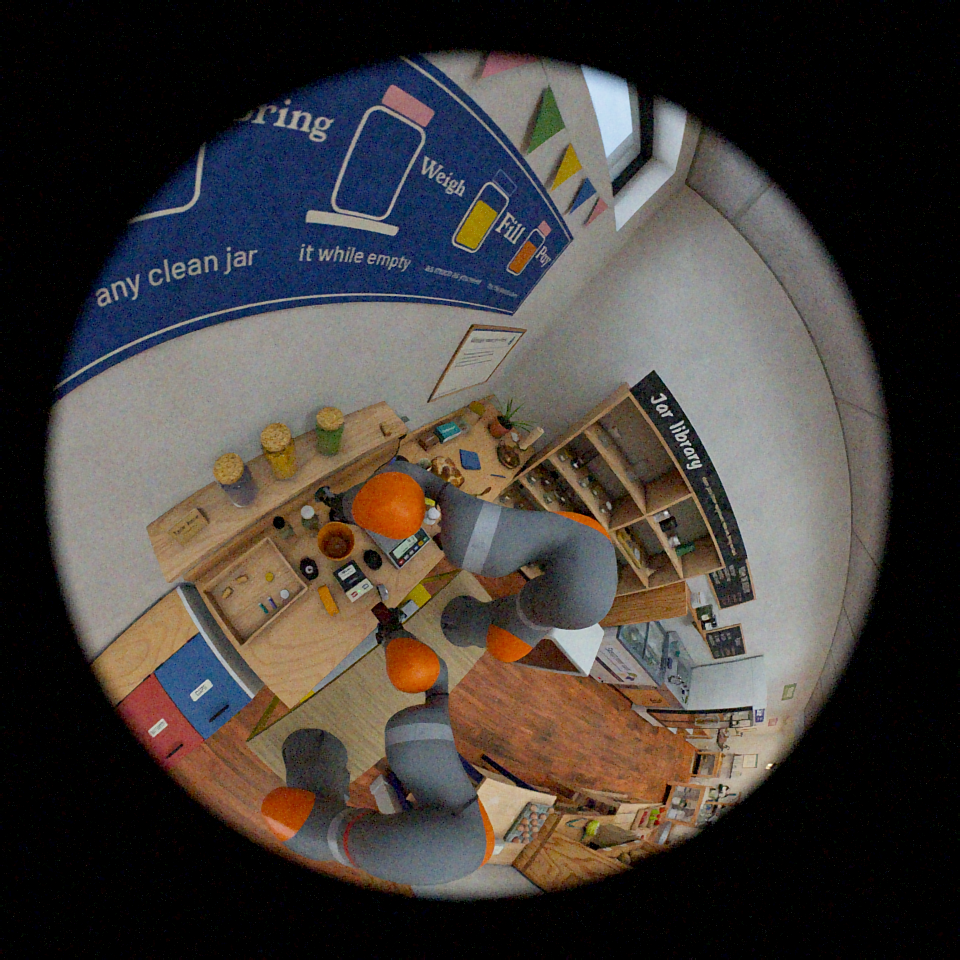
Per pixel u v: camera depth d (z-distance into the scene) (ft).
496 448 5.272
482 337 2.784
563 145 0.563
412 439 4.117
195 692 0.752
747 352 2.101
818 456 1.512
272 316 0.795
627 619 4.638
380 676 2.092
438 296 1.596
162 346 0.384
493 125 0.377
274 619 1.753
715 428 3.159
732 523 2.710
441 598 3.023
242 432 1.173
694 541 4.271
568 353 4.423
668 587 4.329
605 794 2.634
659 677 4.567
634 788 3.617
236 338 0.711
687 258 1.983
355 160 0.361
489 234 1.233
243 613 1.620
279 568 2.110
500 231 1.250
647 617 4.181
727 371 2.545
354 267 0.902
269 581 1.948
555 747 4.408
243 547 1.969
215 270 0.379
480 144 0.488
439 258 1.224
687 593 4.597
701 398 3.132
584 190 1.043
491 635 1.898
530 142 0.526
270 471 1.397
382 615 2.208
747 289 1.529
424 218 0.855
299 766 0.777
